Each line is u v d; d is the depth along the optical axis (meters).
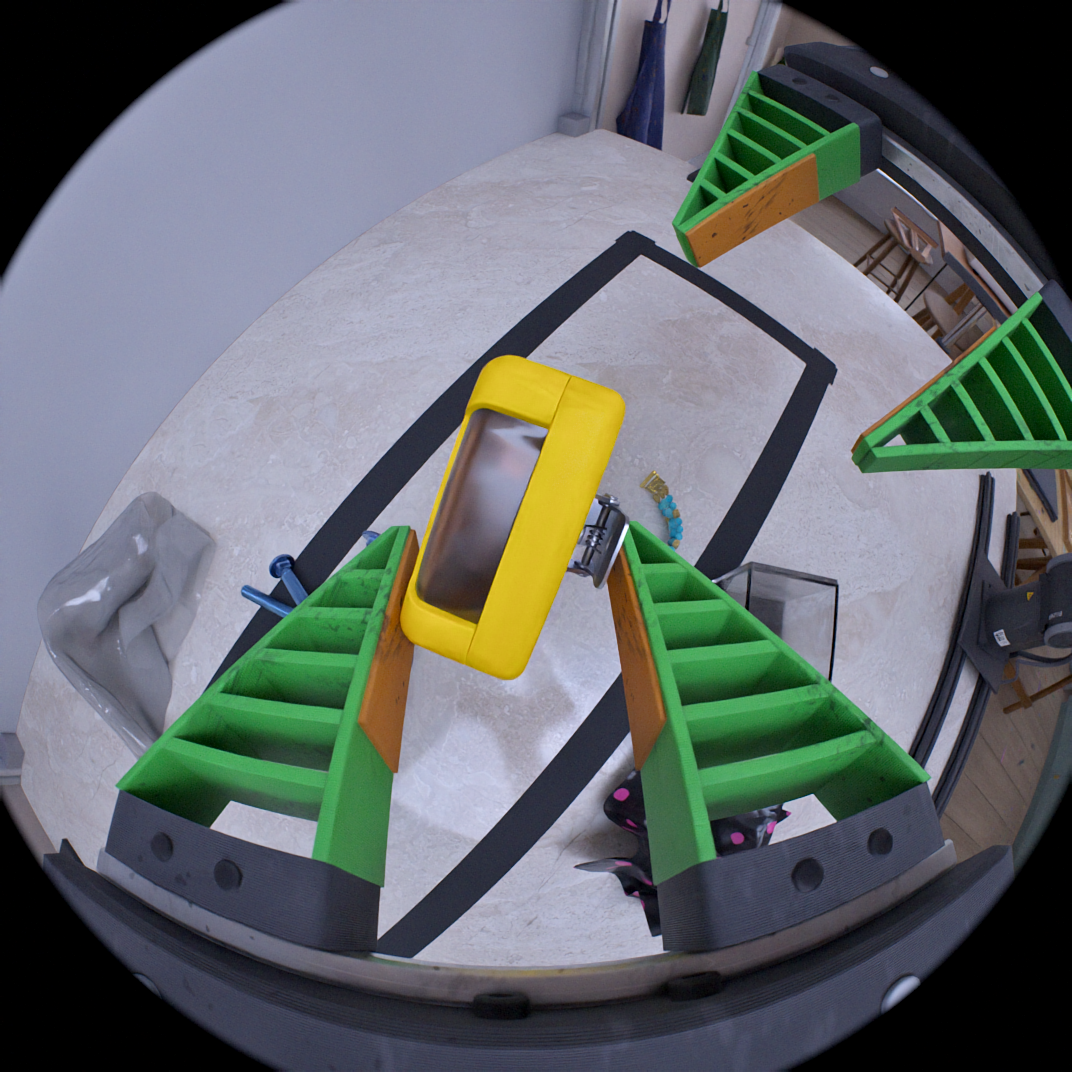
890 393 0.408
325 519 0.341
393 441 0.361
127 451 0.334
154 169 0.163
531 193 0.462
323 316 0.397
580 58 0.387
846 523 0.358
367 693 0.061
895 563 0.350
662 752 0.059
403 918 0.258
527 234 0.436
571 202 0.459
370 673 0.064
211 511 0.339
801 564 0.346
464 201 0.454
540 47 0.335
